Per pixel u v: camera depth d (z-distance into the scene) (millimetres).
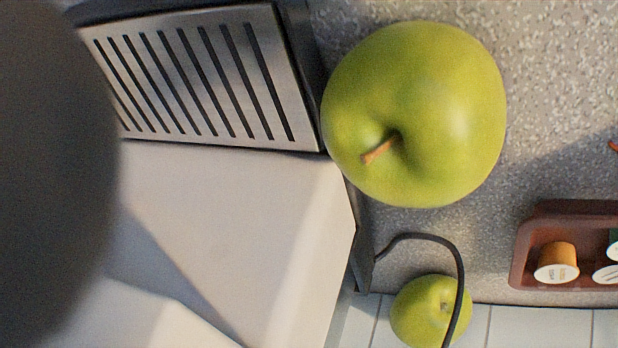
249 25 210
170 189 303
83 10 249
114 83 281
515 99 249
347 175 208
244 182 292
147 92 280
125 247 280
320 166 287
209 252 264
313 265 258
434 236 407
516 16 203
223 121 283
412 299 440
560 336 460
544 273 357
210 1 208
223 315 236
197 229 277
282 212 271
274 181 287
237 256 258
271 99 253
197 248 268
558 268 343
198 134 304
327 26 248
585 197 301
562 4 185
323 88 265
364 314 564
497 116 178
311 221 265
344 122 192
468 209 361
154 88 273
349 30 246
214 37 223
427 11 220
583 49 202
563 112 243
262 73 237
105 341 126
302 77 238
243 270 252
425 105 167
